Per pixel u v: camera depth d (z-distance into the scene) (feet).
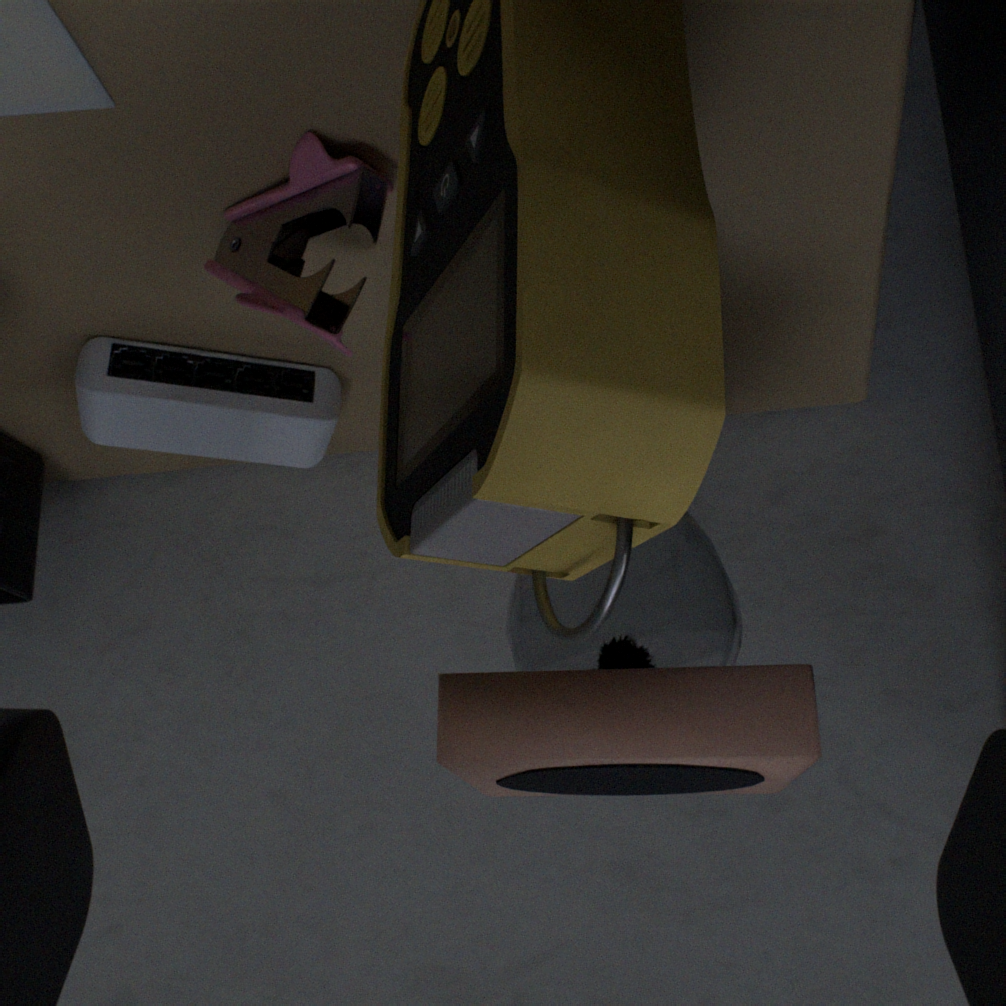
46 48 0.815
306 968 1.338
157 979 1.380
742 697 0.740
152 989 1.377
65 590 1.619
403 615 1.468
